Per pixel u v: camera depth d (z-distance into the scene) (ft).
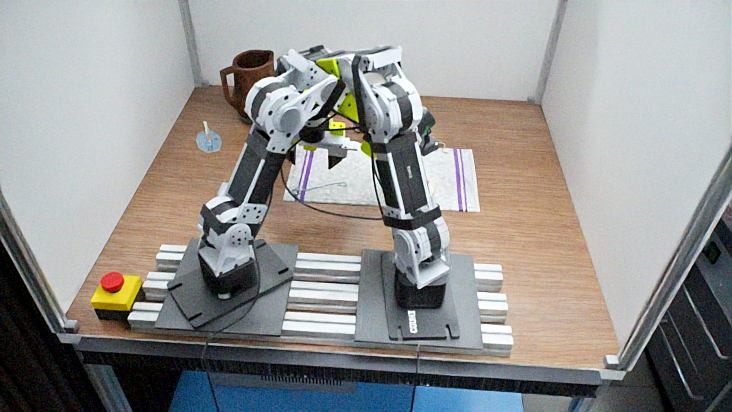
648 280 3.169
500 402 5.539
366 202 4.432
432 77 5.562
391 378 3.393
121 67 4.136
